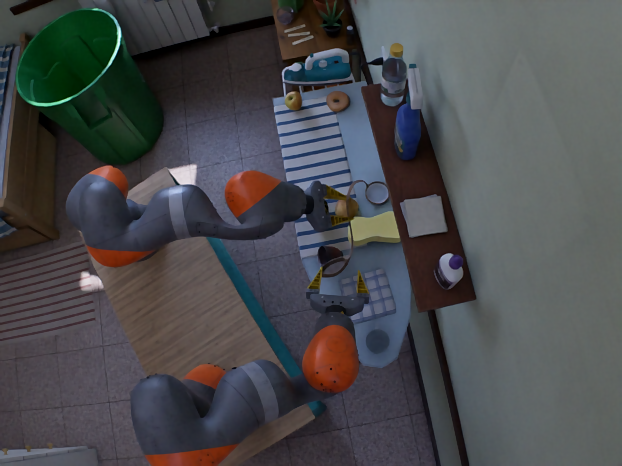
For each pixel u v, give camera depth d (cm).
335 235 166.5
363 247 164.5
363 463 221.5
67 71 254.3
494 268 95.6
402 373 233.9
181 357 171.1
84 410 237.7
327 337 108.4
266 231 116.8
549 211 66.2
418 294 113.3
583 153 53.6
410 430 224.9
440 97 108.4
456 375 148.9
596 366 58.4
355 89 184.3
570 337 65.6
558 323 69.2
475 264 108.4
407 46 127.1
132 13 255.7
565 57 52.2
